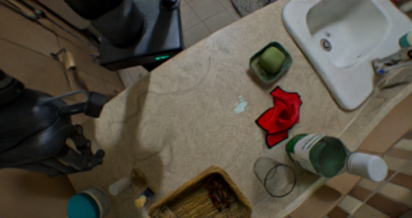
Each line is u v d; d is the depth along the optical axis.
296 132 0.364
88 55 0.877
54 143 0.112
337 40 0.525
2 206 0.226
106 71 1.046
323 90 0.378
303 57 0.390
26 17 0.499
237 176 0.351
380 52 0.374
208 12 1.348
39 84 0.406
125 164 0.353
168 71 0.382
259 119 0.364
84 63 0.783
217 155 0.357
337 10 0.493
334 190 0.240
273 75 0.373
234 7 1.357
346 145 0.305
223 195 0.313
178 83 0.378
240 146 0.360
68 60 0.527
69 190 0.328
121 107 0.370
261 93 0.376
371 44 0.416
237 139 0.362
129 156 0.355
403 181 0.173
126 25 0.379
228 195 0.339
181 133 0.363
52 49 0.544
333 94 0.366
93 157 0.185
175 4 0.457
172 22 0.455
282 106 0.328
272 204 0.312
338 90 0.356
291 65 0.386
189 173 0.352
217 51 0.389
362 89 0.358
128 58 0.446
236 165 0.354
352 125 0.351
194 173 0.352
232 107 0.371
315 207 0.238
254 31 0.398
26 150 0.098
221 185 0.344
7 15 0.442
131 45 0.446
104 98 0.137
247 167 0.354
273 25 0.401
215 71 0.382
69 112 0.123
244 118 0.368
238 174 0.352
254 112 0.370
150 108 0.370
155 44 0.446
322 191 0.261
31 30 0.485
